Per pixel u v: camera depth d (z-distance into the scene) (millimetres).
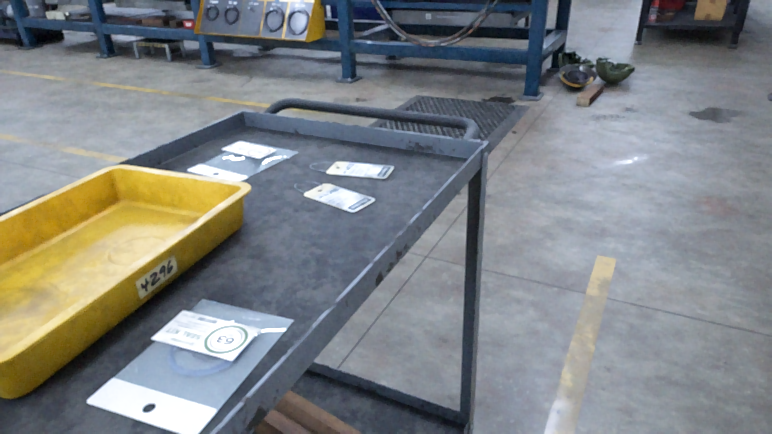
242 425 425
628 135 3408
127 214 768
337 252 667
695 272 2093
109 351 524
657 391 1581
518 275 2110
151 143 3567
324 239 696
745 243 2264
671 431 1460
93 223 747
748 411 1513
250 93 4578
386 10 4492
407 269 2171
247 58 5813
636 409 1526
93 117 4104
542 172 2959
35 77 5286
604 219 2478
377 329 1855
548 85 4488
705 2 5575
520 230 2415
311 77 5000
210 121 3940
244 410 424
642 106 3907
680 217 2472
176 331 519
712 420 1488
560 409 1531
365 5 4530
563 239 2336
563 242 2314
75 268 648
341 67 5315
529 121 3711
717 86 4271
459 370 1674
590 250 2252
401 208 765
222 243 696
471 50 4239
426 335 1820
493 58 4190
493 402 1560
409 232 664
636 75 4656
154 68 5509
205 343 503
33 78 5252
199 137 1009
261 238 704
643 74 4676
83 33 7503
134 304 569
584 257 2207
